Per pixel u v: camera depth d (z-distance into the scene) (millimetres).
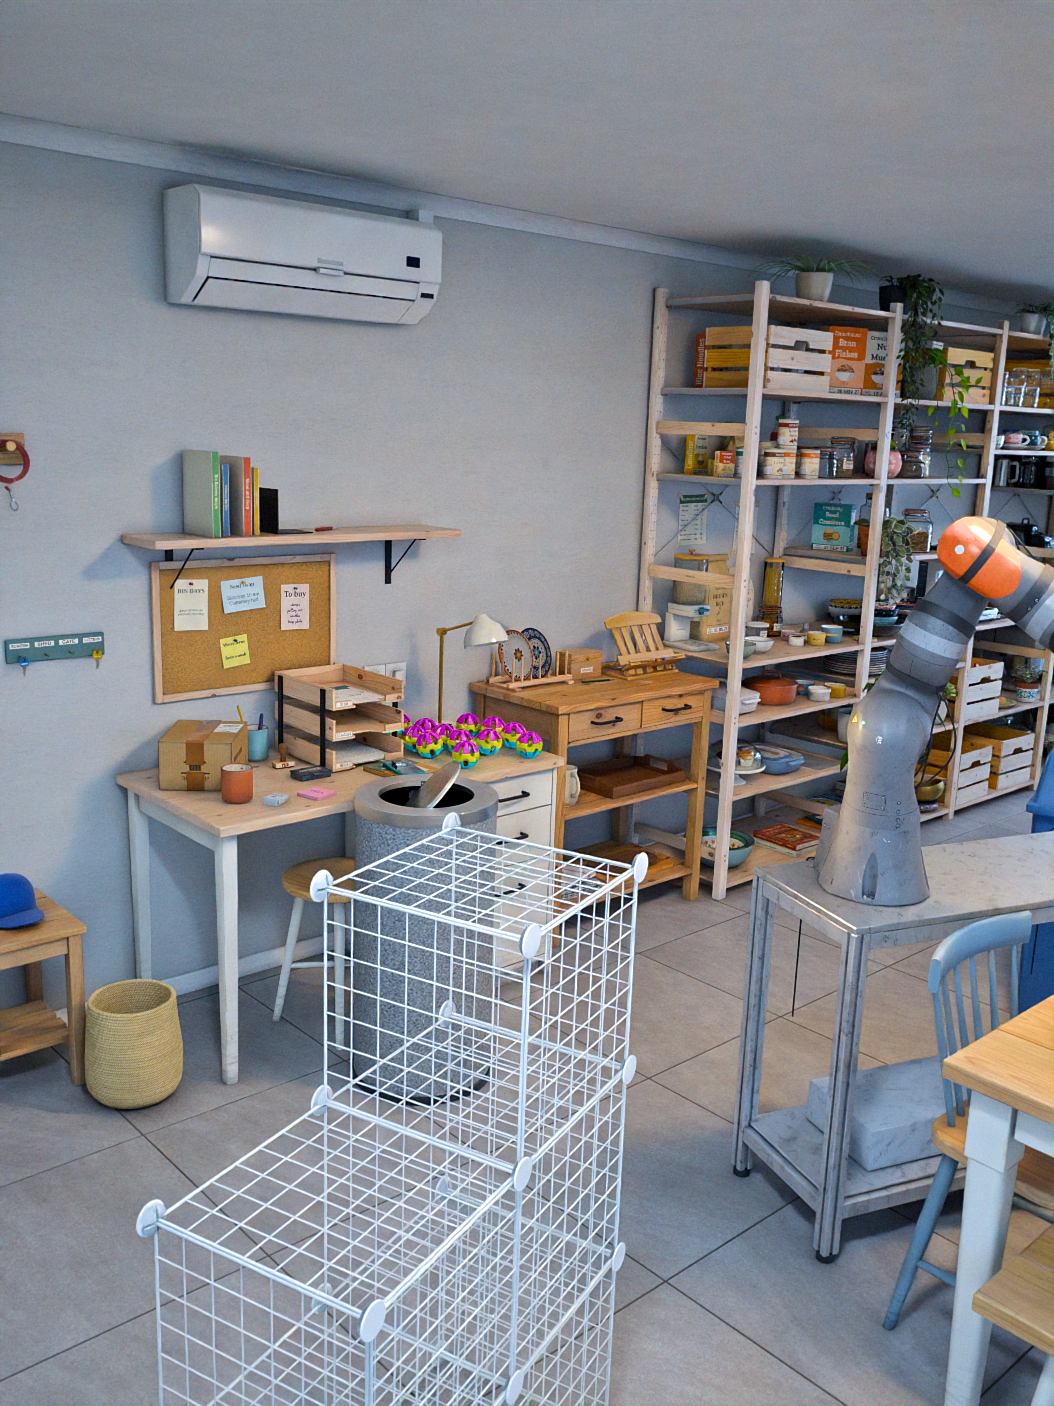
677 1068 3539
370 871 3220
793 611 5672
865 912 2638
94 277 3312
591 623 4811
